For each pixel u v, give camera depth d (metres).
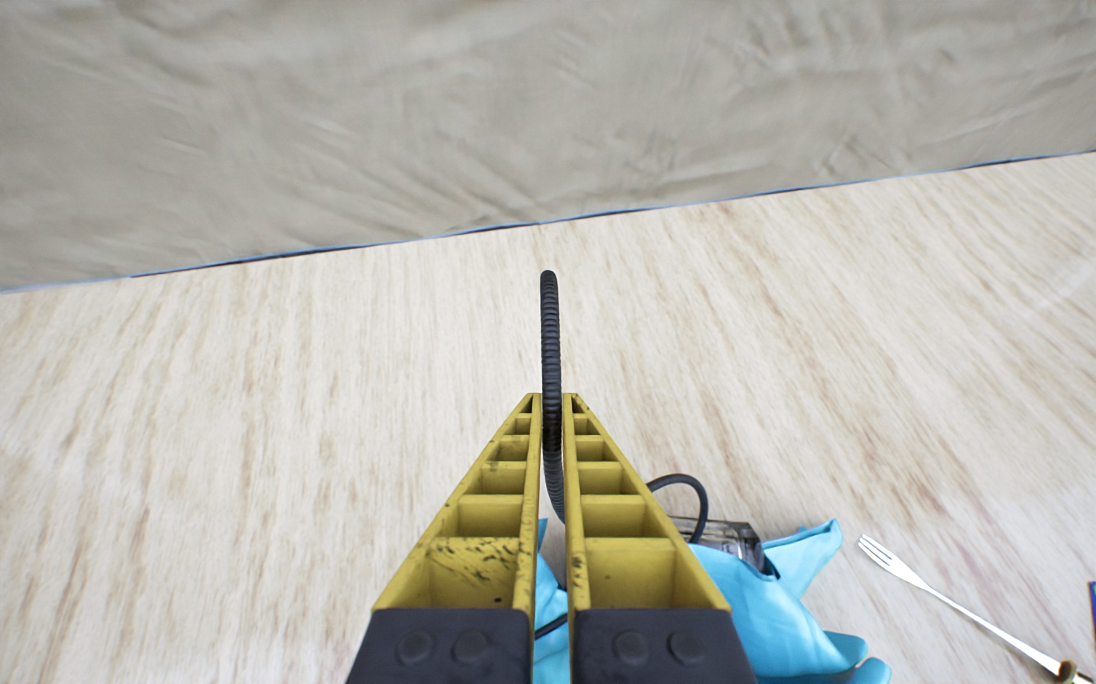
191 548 0.388
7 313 0.524
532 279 0.561
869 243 0.602
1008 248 0.600
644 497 0.091
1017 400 0.475
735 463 0.434
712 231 0.612
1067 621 0.364
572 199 0.599
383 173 0.516
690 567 0.074
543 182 0.569
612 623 0.064
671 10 0.448
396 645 0.061
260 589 0.371
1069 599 0.373
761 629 0.313
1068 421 0.462
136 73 0.404
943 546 0.395
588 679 0.058
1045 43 0.555
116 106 0.419
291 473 0.424
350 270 0.567
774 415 0.462
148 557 0.384
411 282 0.557
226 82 0.423
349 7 0.393
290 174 0.502
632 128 0.540
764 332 0.520
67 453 0.433
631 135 0.547
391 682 0.057
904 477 0.428
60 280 0.545
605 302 0.542
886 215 0.634
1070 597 0.374
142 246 0.530
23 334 0.508
